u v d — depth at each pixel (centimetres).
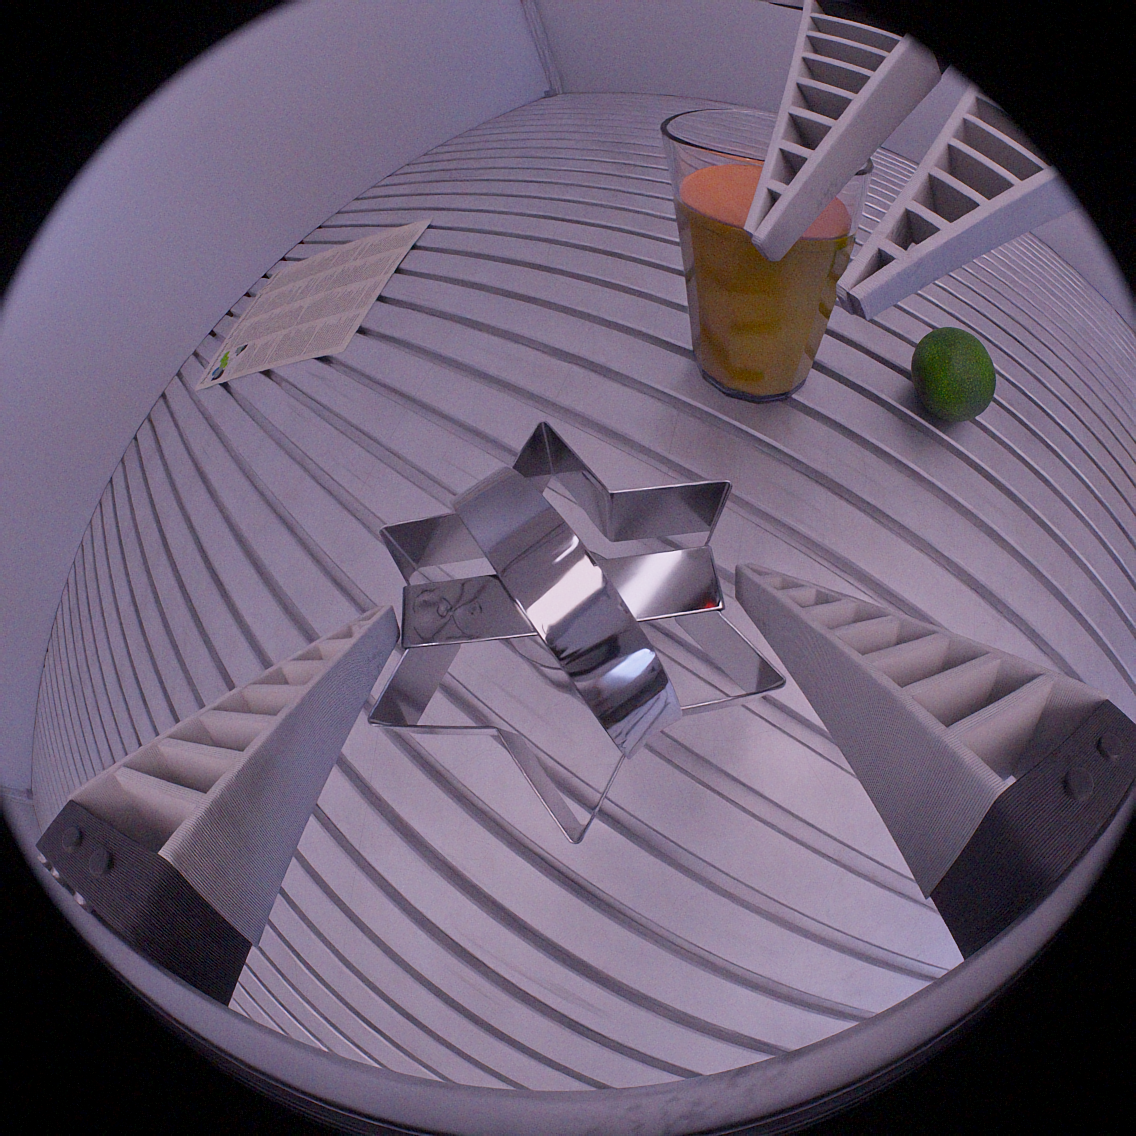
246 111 25.2
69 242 16.0
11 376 17.3
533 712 20.1
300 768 5.3
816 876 14.7
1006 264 24.2
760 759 17.4
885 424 21.4
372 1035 13.8
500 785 19.2
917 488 19.7
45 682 33.3
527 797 18.8
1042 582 16.5
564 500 23.5
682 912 15.5
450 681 22.6
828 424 22.9
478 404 27.1
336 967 16.2
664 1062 12.3
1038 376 19.7
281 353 35.8
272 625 24.8
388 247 38.9
